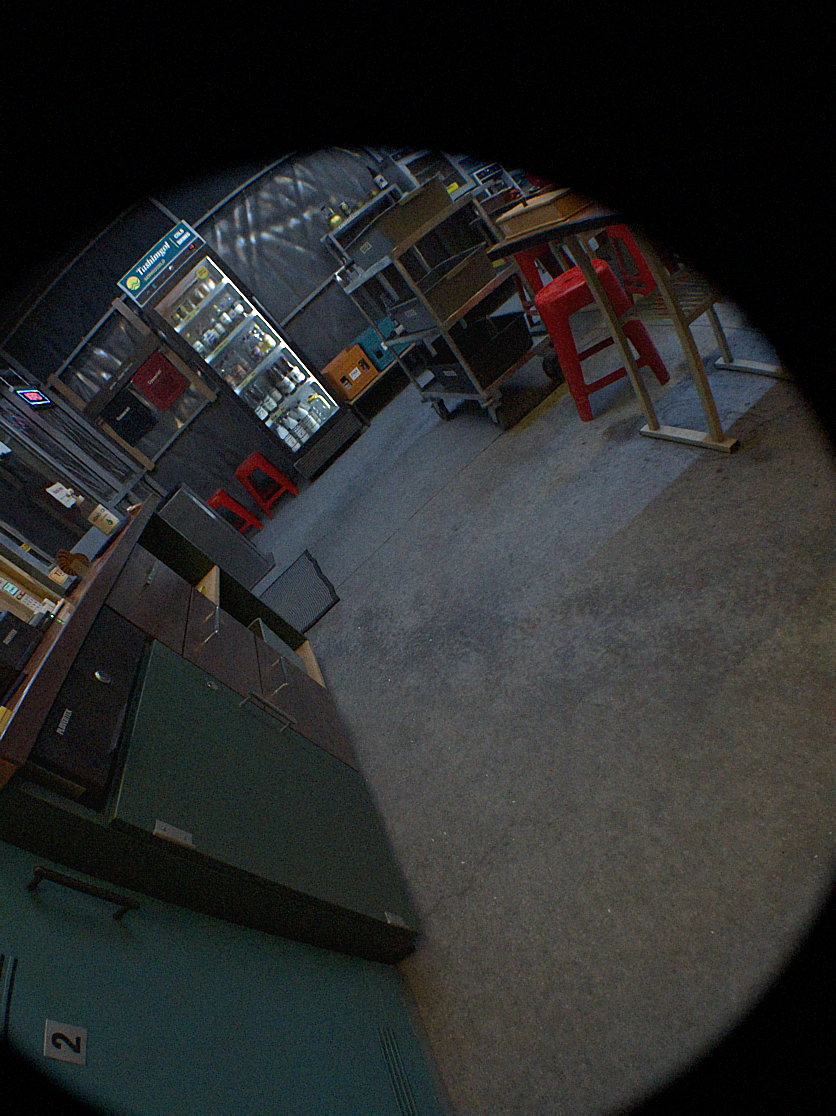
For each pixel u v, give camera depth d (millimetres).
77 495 2421
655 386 1505
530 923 838
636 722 926
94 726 584
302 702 1283
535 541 1469
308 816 872
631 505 1275
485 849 990
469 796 1095
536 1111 633
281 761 943
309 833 832
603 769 919
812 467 923
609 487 1379
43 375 3204
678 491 1184
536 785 998
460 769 1157
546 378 2092
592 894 797
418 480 2353
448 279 1629
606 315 1123
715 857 697
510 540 1559
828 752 652
